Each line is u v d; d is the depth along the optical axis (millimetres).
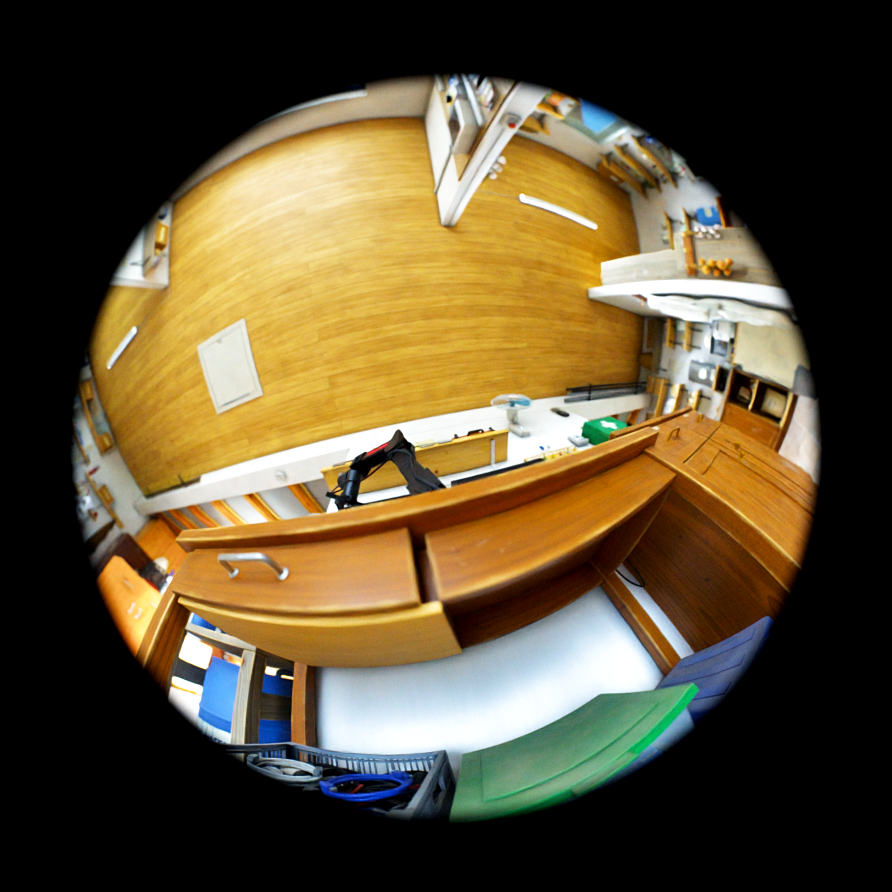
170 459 1232
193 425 1255
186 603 91
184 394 1079
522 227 1238
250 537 183
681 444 394
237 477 1401
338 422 1792
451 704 248
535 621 393
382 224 1050
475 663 342
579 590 431
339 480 716
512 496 246
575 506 237
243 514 1825
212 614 106
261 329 1190
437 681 305
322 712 188
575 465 254
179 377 979
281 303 1152
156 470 1156
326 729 147
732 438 331
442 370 1815
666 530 330
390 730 180
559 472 250
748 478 182
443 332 1653
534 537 210
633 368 2351
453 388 1919
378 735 163
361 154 548
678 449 377
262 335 1218
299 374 1492
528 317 1730
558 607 406
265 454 1702
